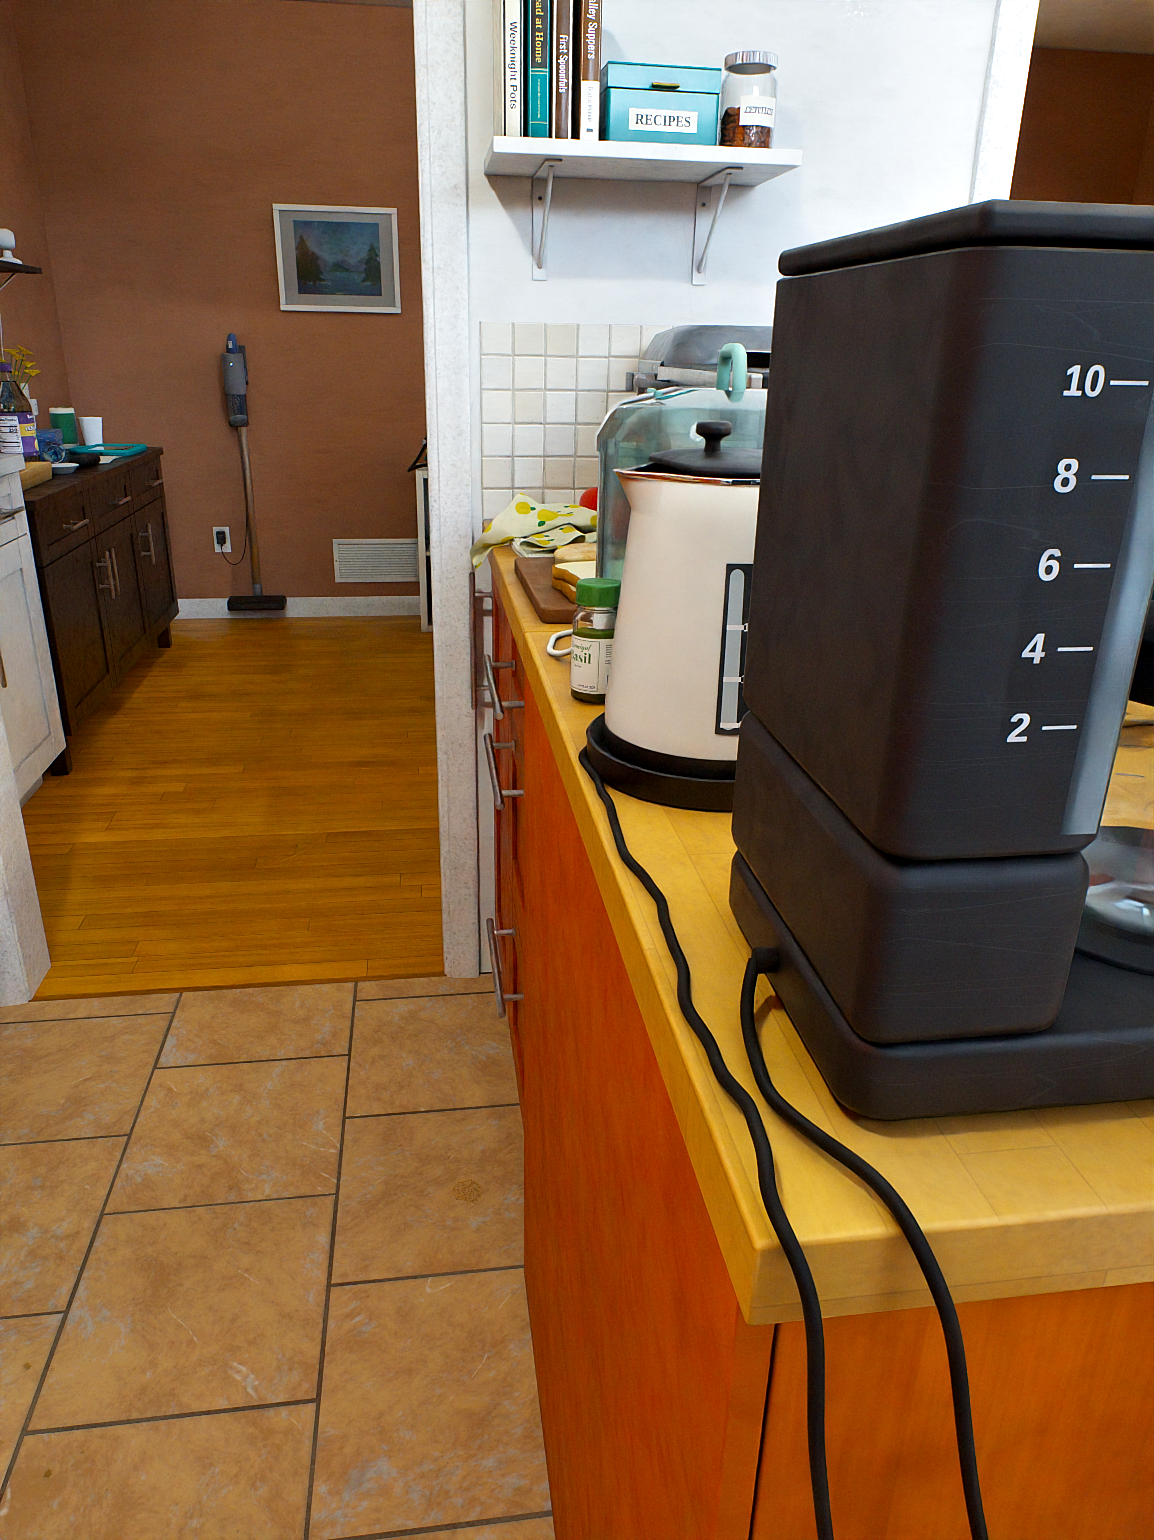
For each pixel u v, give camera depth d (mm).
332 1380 1309
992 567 327
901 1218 366
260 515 4728
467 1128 1733
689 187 1674
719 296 1741
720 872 617
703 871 618
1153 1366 436
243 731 3463
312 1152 1675
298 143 4219
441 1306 1412
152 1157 1659
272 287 4397
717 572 662
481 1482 1195
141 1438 1235
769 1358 402
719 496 651
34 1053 1893
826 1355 406
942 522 324
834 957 412
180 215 4255
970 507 319
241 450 4567
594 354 1741
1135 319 305
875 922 378
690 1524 479
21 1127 1716
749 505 651
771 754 484
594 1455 797
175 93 4101
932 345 317
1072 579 333
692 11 1586
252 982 2114
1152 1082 418
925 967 381
